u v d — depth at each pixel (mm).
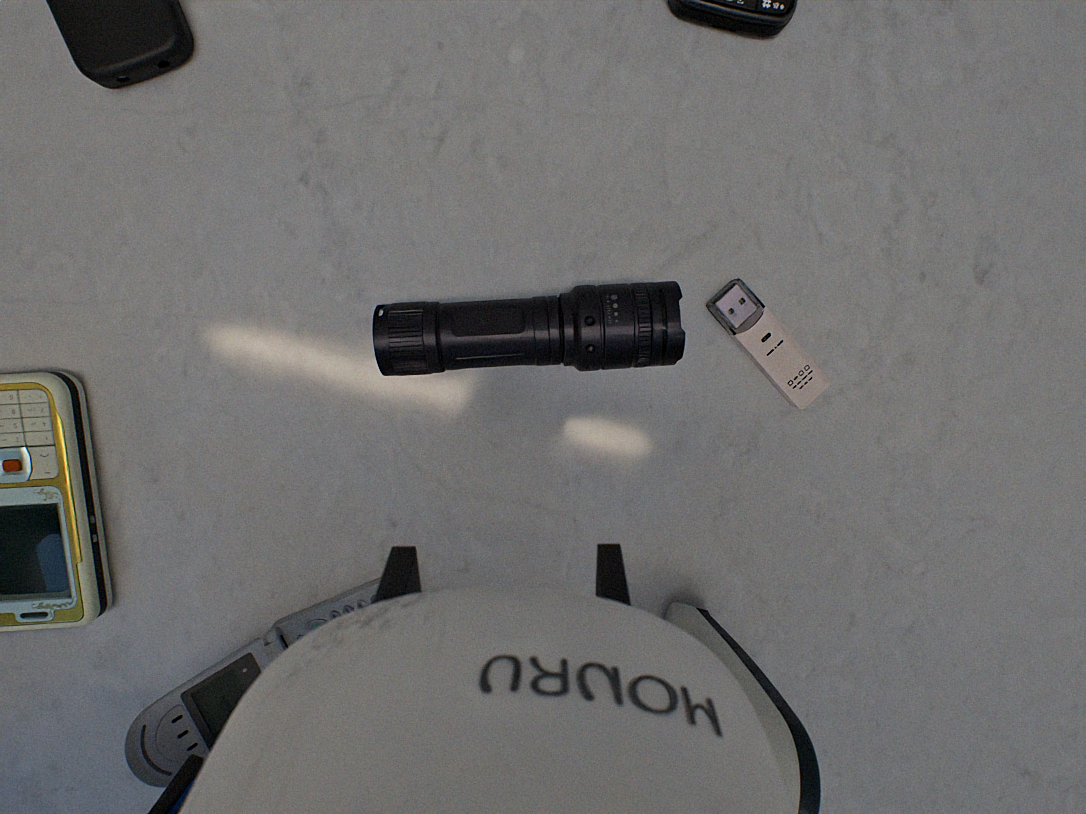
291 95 254
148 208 256
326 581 278
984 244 277
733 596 290
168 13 237
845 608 294
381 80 255
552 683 68
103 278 258
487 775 58
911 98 268
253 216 259
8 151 251
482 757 60
